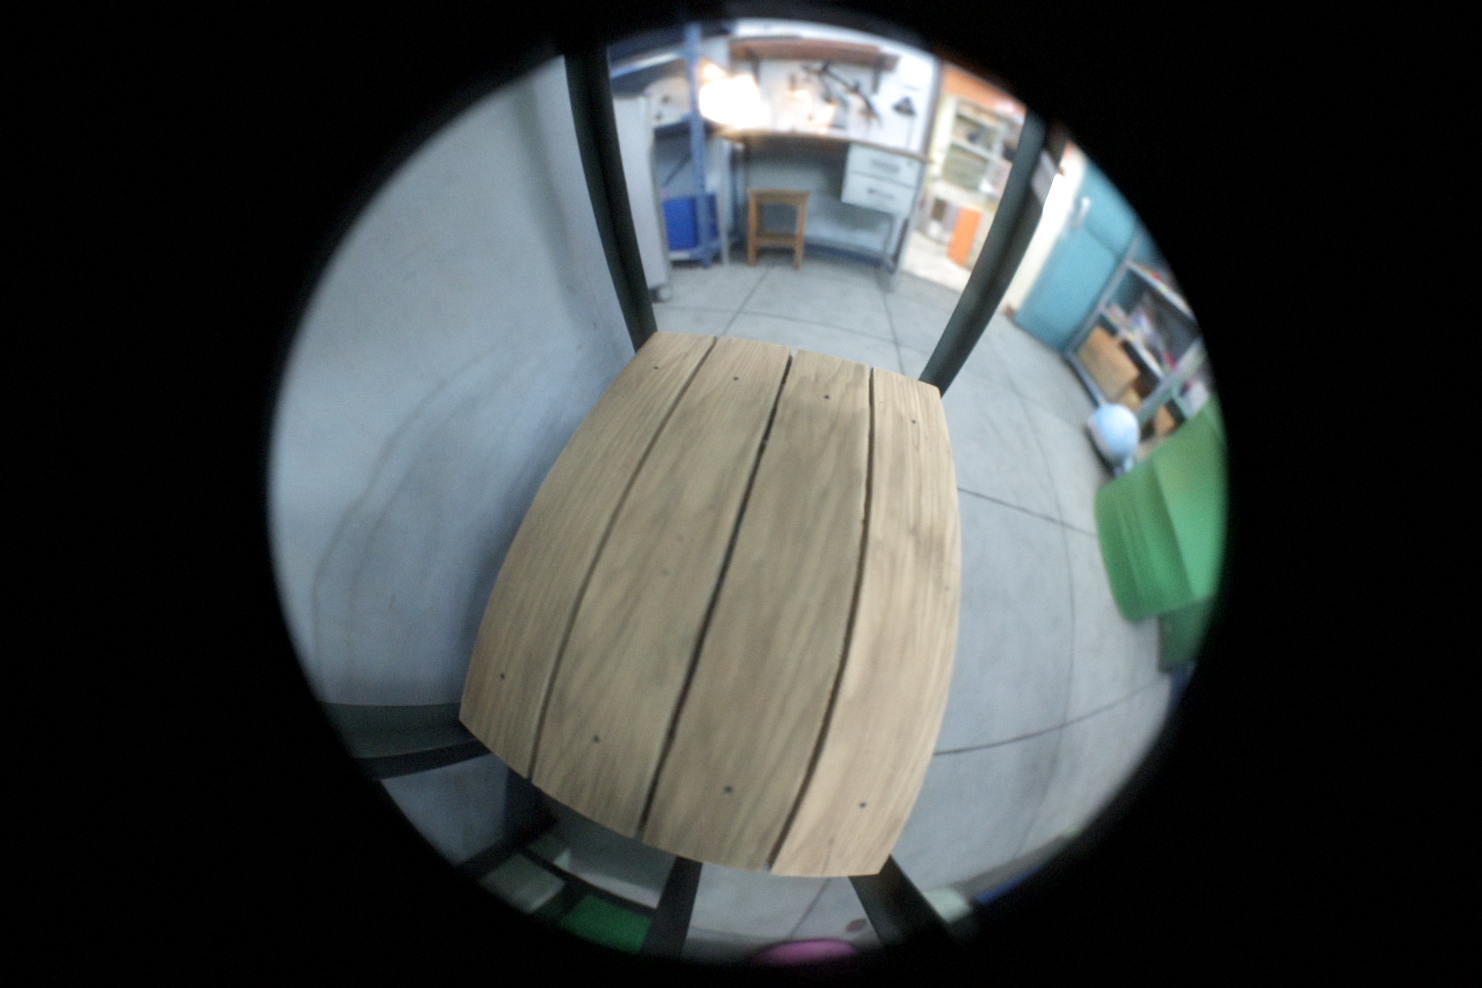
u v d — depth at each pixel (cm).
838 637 16.4
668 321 89.6
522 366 22.5
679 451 23.2
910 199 64.8
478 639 14.9
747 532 19.9
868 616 17.0
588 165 13.1
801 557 19.1
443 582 16.8
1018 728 28.9
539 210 14.2
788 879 18.3
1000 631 40.7
